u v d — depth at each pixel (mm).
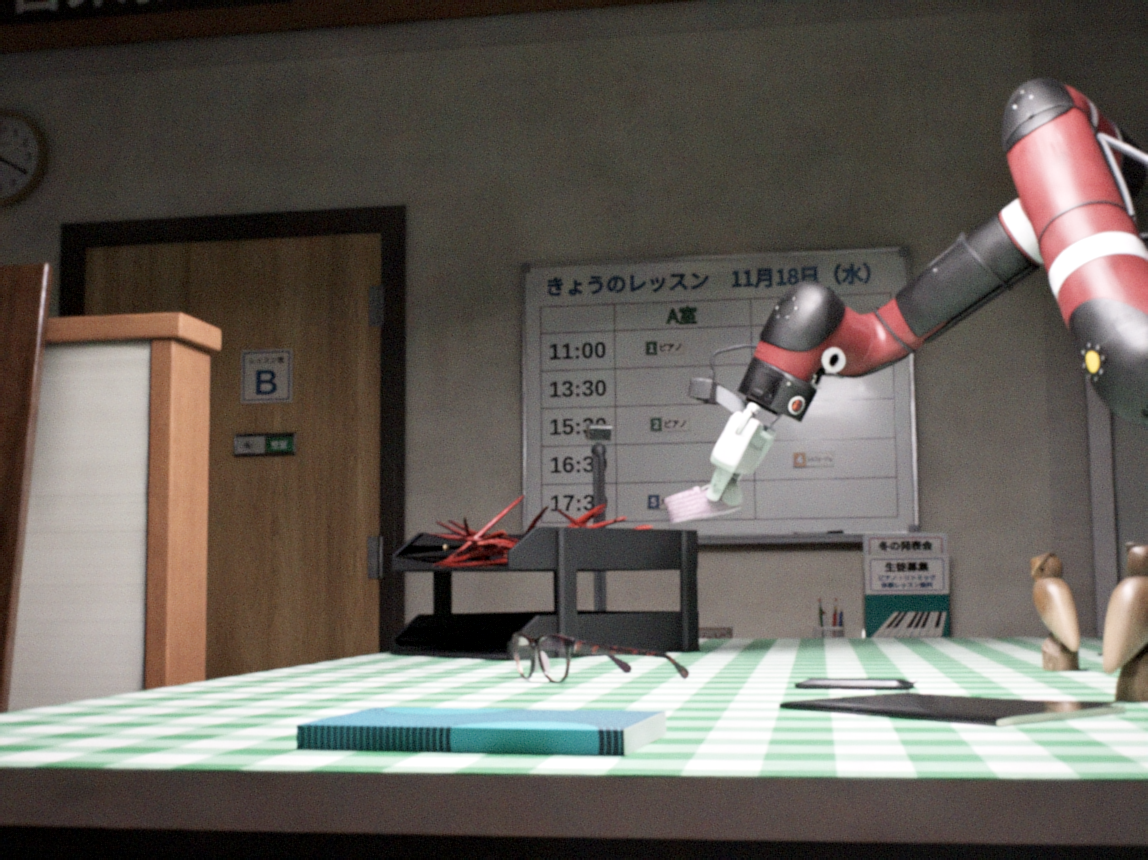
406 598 4318
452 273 4393
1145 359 1534
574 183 4359
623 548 2083
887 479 4111
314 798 805
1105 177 1694
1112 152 1850
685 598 2142
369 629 4331
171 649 1796
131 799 821
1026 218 1948
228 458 4457
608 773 782
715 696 1307
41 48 4675
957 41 4212
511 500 4295
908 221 4185
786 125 4271
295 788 807
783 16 4304
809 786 764
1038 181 1725
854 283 4181
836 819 760
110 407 1837
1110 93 4126
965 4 4219
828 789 763
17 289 1846
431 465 4345
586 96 4379
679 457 4214
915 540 3879
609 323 4287
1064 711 1052
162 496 1807
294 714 1159
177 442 1828
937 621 3870
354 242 4458
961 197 4167
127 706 1248
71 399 1847
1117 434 4107
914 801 755
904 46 4236
